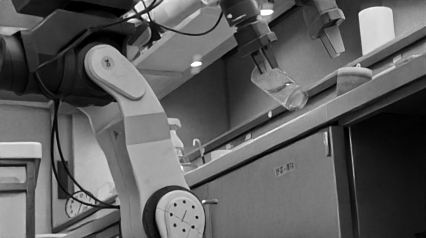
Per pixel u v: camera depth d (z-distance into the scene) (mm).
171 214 1984
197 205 2034
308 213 2054
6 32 5377
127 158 2026
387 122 2070
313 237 2031
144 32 2430
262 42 2397
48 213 6066
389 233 1998
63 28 1994
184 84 6692
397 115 2087
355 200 1981
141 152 2036
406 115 2099
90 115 2125
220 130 6734
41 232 6014
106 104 2084
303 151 2088
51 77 1972
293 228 2105
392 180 2036
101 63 1997
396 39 2981
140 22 2415
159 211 1982
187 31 3883
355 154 2008
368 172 2012
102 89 2017
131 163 2018
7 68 1921
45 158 6148
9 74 1928
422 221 2046
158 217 1978
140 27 2411
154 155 2051
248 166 2307
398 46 2963
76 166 6169
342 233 1948
